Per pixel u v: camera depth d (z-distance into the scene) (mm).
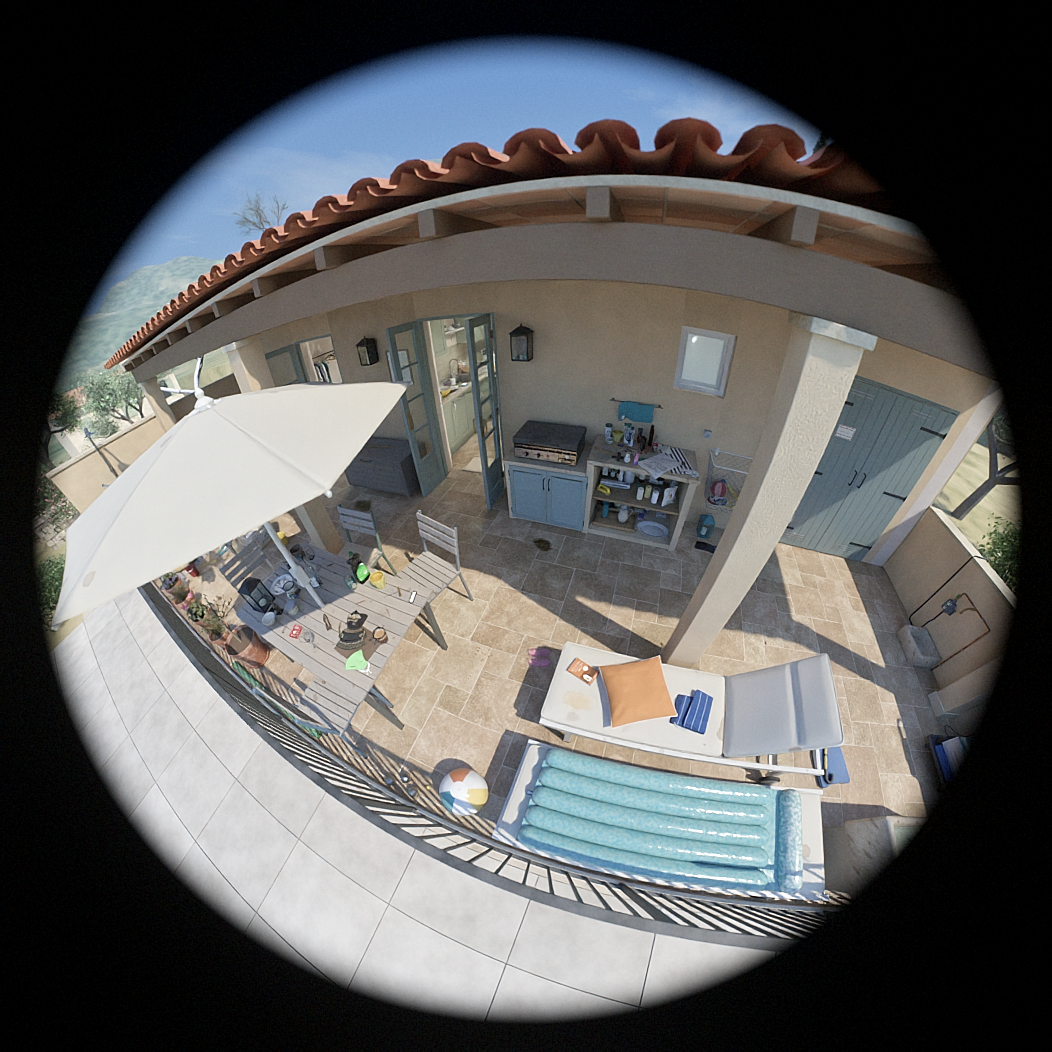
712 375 2643
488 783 1749
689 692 1816
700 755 1548
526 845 1175
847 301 614
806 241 536
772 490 1102
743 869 945
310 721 1346
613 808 1278
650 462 2862
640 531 3372
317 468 870
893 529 2502
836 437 2296
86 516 777
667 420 2961
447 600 2905
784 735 1293
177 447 841
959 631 1579
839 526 2788
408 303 2977
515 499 3514
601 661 2046
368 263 1045
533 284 2531
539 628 2664
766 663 2211
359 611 1934
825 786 1377
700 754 1542
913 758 1317
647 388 2835
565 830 1212
